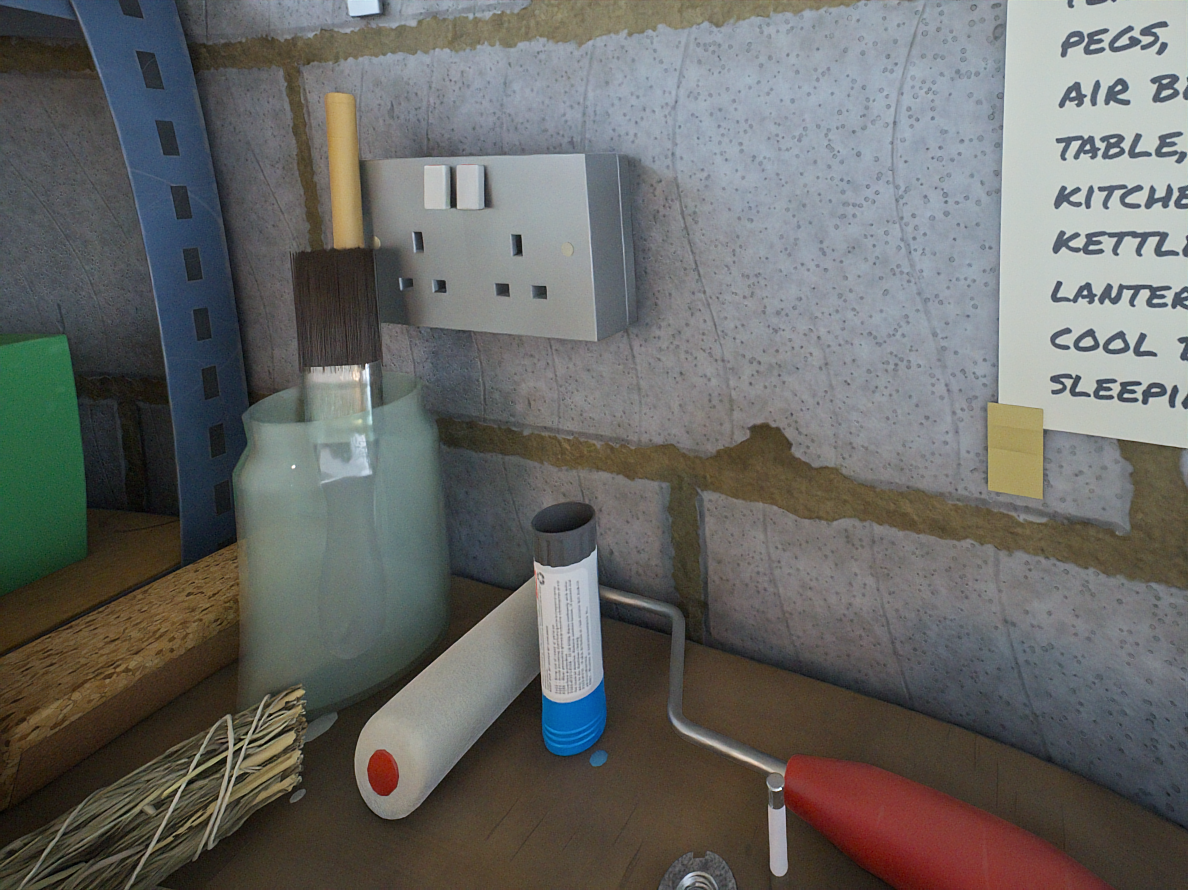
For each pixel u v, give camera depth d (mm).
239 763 285
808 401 323
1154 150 251
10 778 331
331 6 408
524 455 400
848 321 309
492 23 364
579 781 288
